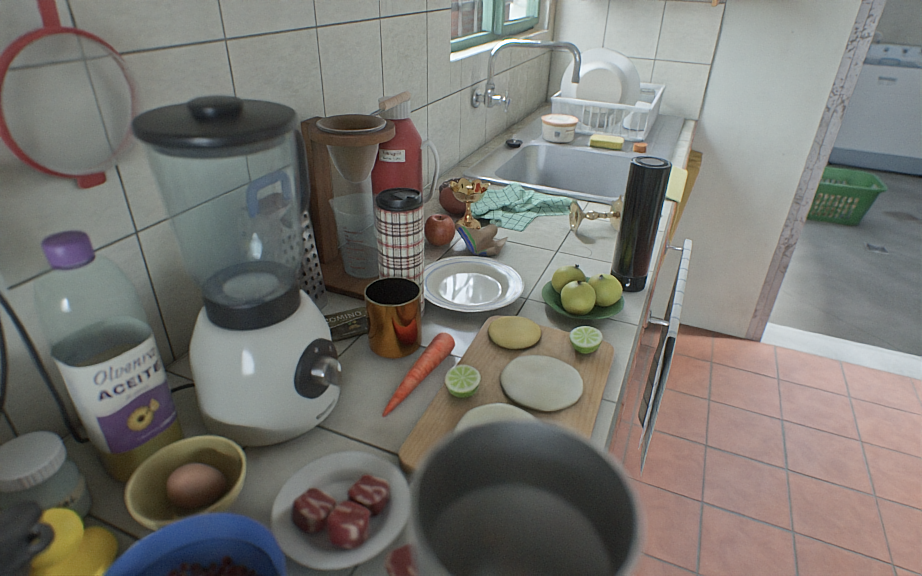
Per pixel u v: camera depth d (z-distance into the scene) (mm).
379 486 569
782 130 2025
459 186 1194
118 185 647
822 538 1594
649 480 1754
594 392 731
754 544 1570
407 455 629
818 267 3052
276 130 506
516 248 1126
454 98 1455
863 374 2250
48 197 579
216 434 646
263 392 608
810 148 2016
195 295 792
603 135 1769
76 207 608
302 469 605
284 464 633
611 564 289
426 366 759
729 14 1927
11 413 593
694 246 2347
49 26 525
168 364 775
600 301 912
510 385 723
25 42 508
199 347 609
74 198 604
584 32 2126
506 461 326
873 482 1774
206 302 596
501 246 1121
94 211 627
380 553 542
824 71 1895
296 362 618
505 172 1601
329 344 659
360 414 705
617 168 1703
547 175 1798
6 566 392
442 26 1303
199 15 696
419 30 1209
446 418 681
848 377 2231
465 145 1597
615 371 795
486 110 1692
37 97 507
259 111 542
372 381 760
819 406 2077
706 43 1986
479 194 1140
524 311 924
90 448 644
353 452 627
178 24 672
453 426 670
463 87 1493
